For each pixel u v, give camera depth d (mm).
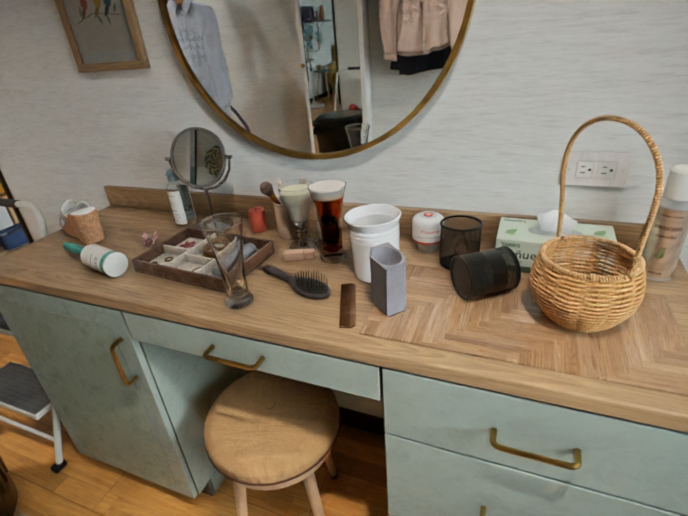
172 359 1136
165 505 1367
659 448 604
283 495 1362
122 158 1381
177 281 989
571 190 918
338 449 1490
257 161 1189
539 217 890
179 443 1204
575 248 773
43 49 1292
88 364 1141
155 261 1074
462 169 985
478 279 780
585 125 641
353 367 763
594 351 677
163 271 995
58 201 1615
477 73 881
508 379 647
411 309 814
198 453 1285
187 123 1219
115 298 949
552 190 933
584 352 677
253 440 1004
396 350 723
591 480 678
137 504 1378
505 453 721
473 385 676
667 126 803
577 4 769
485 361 683
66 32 1207
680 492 625
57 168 1527
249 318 839
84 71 1248
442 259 929
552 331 726
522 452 661
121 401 1170
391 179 1063
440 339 733
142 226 1298
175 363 1148
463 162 977
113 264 1019
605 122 837
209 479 1352
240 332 834
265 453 974
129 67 1181
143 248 1161
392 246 801
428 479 830
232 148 1200
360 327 785
